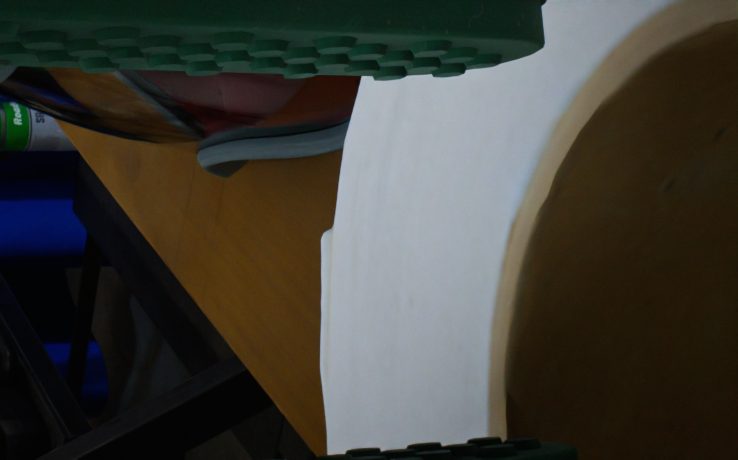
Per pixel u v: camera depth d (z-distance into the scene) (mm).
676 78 153
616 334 172
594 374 171
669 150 164
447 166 177
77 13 101
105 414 2902
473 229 172
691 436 176
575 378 170
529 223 163
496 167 169
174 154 381
